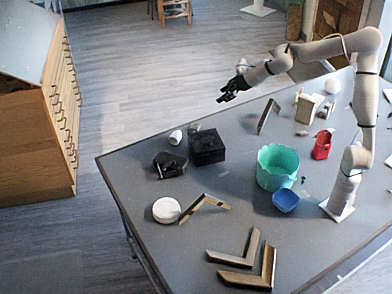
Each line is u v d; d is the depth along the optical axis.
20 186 2.381
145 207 1.436
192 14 5.252
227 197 1.474
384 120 1.868
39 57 2.109
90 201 2.563
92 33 4.873
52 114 2.135
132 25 5.032
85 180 2.721
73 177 2.498
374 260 2.156
